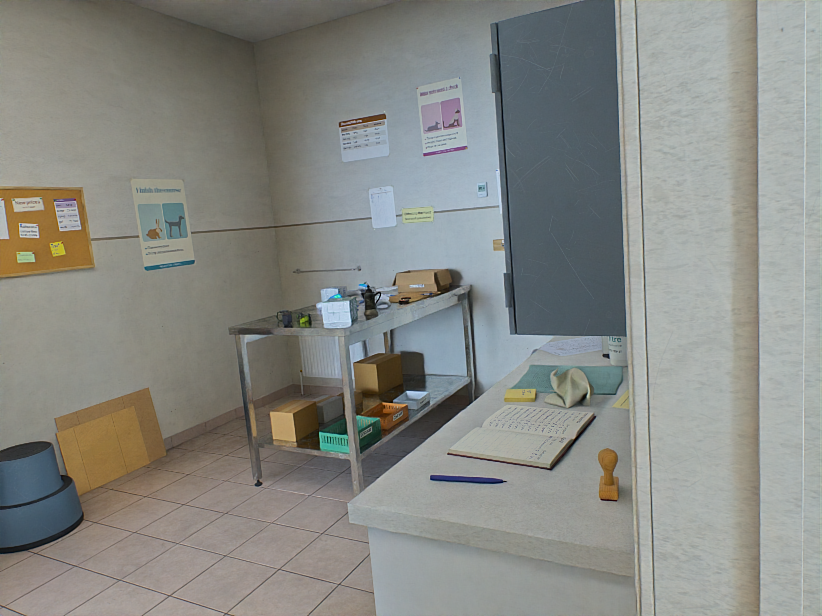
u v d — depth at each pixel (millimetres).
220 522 2919
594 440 1215
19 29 3207
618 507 938
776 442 438
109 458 3565
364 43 4334
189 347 4193
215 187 4421
